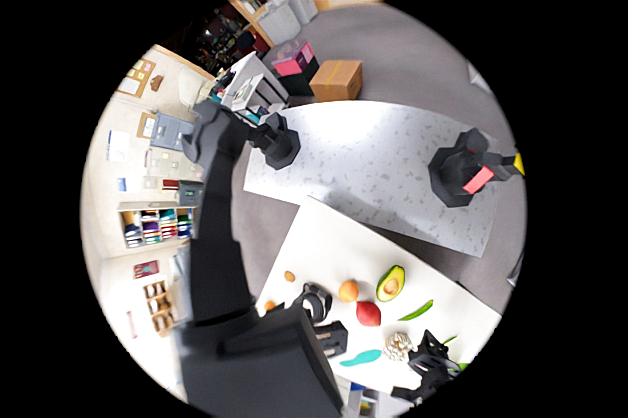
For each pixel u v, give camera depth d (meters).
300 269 0.356
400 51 0.438
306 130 0.419
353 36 0.612
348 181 0.364
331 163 0.385
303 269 0.351
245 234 1.636
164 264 1.438
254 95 0.866
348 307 0.286
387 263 0.239
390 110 0.268
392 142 0.285
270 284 0.430
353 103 0.323
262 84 0.836
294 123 0.442
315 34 0.840
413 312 0.194
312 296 0.328
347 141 0.353
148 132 0.664
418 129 0.236
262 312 0.488
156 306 0.707
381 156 0.308
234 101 0.664
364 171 0.338
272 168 0.507
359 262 0.273
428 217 0.251
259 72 0.715
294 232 0.358
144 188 1.031
